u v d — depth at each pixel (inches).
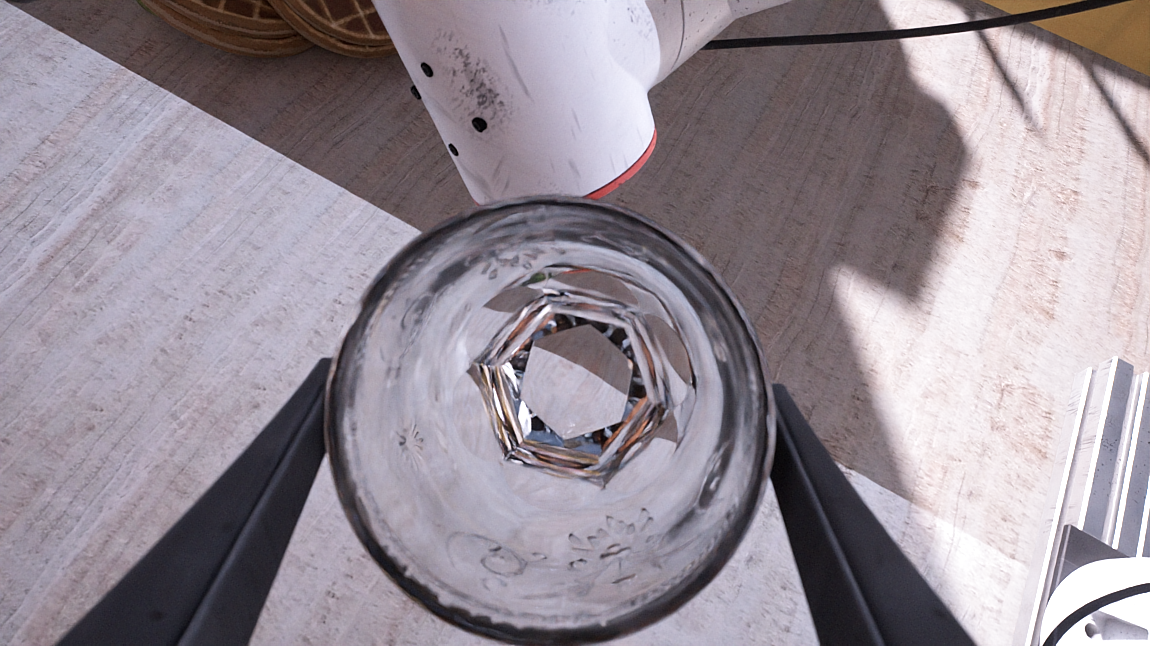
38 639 15.55
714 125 24.14
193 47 23.36
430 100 8.87
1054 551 18.08
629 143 9.29
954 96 25.93
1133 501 17.90
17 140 21.11
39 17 23.26
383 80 23.55
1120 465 18.60
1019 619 17.72
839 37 11.63
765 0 9.74
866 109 25.19
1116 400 19.15
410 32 8.03
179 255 19.98
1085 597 15.53
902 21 27.47
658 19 8.94
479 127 8.56
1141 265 23.31
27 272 19.30
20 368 18.13
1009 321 21.81
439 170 22.17
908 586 3.35
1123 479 18.26
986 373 20.92
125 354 18.56
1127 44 57.68
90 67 22.57
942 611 3.24
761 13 26.87
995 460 19.72
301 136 22.21
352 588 16.63
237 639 3.34
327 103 22.89
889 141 24.62
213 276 19.80
